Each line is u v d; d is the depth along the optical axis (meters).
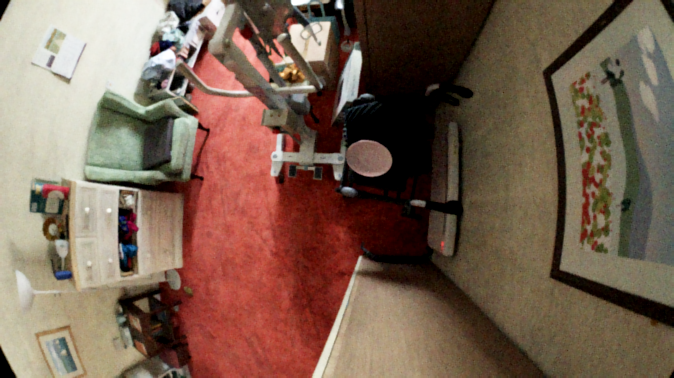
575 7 0.201
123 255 1.211
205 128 1.911
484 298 0.660
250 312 1.739
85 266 0.808
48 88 0.555
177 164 1.528
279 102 1.052
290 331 1.672
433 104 1.509
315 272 1.695
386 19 0.773
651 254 0.091
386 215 1.662
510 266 0.541
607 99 0.193
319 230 1.723
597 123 0.231
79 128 0.975
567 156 0.332
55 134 0.727
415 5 0.667
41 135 0.582
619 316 0.122
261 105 1.911
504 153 0.645
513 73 0.542
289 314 1.688
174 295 1.885
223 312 1.778
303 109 1.295
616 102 0.171
